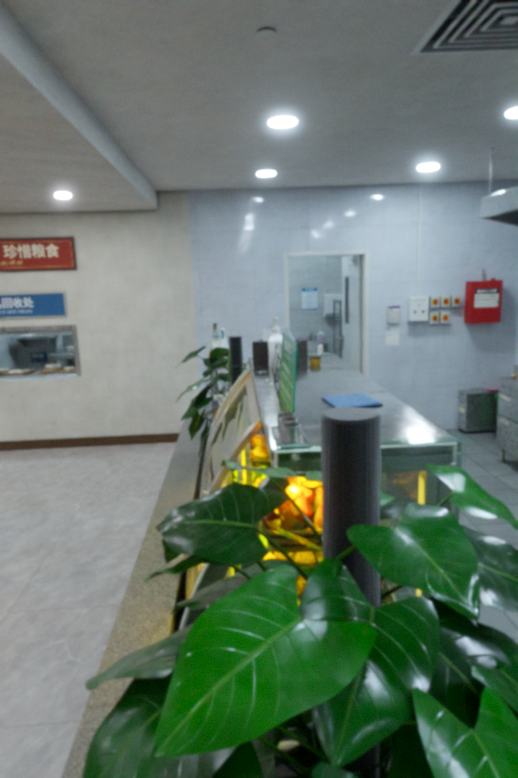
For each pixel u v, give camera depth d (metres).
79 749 1.227
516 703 0.583
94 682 0.748
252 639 0.536
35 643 2.730
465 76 2.686
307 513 1.219
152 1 1.873
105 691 1.394
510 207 3.910
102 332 5.801
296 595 0.591
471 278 5.882
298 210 5.649
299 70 2.516
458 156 4.474
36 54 2.161
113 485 4.830
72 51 2.244
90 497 4.575
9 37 1.897
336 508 0.662
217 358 3.143
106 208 5.397
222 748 0.456
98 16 1.965
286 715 0.461
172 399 5.986
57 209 5.371
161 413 6.012
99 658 2.599
